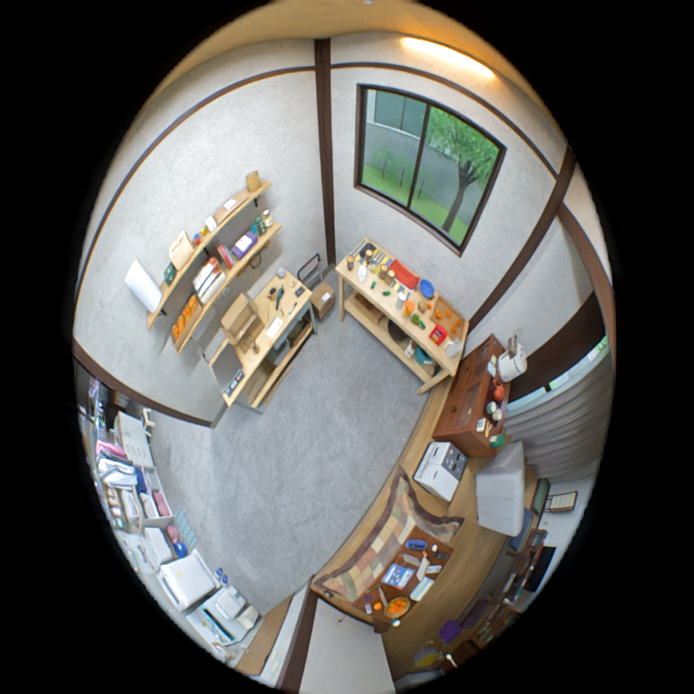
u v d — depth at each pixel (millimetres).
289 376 2128
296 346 2046
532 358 938
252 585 1076
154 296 563
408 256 1590
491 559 875
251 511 1523
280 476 1717
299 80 608
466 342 1628
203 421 1587
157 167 265
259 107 594
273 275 1732
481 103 282
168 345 891
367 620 825
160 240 540
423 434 1641
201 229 813
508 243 746
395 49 300
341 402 2031
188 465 1592
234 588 954
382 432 1911
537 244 524
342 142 1164
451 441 1299
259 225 1113
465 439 1089
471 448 1091
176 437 1704
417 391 2044
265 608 925
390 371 2158
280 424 1927
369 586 833
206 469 1628
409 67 383
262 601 978
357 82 649
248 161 832
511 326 1052
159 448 1558
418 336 1407
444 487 1084
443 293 1532
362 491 1683
